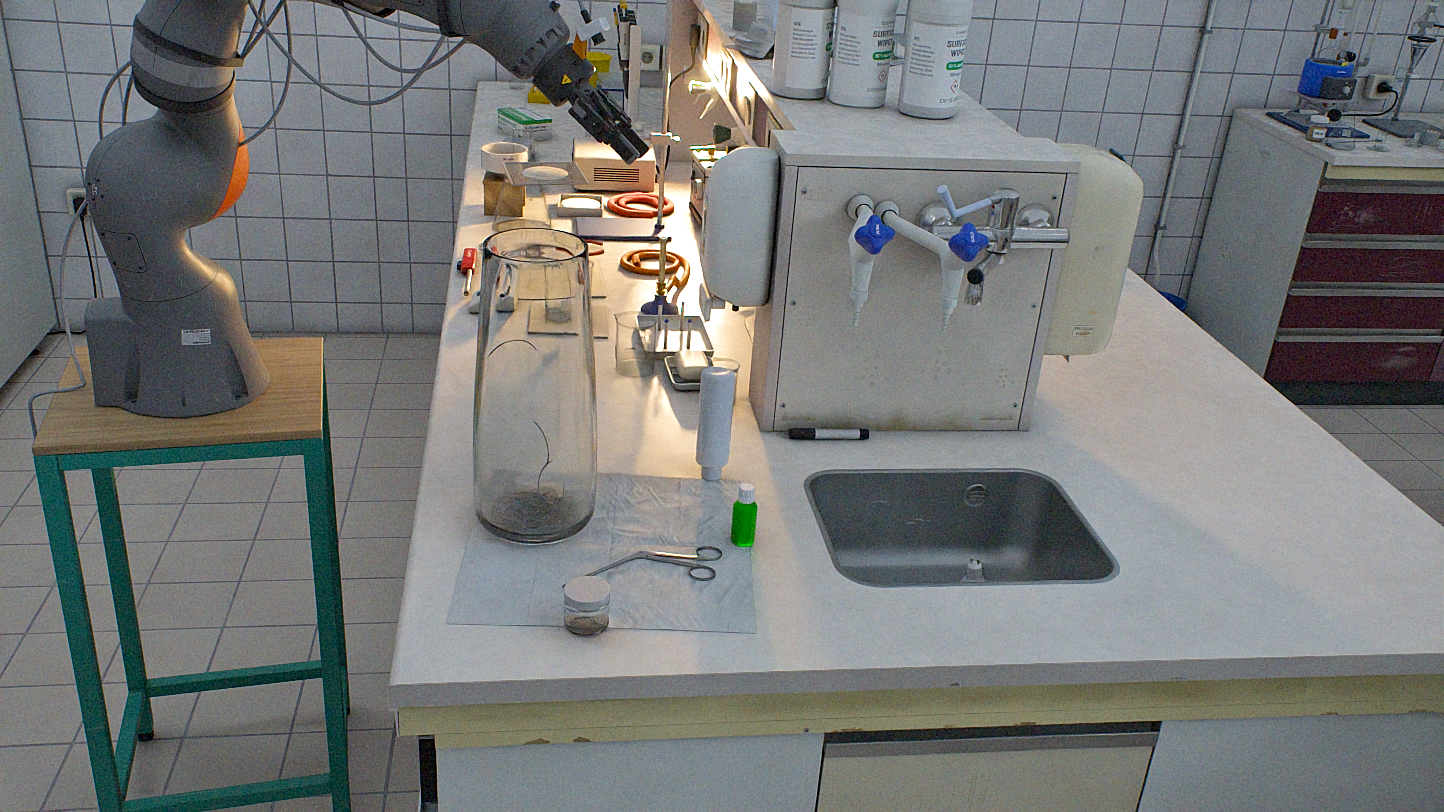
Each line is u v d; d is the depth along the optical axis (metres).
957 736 1.655
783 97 2.168
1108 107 4.503
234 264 4.328
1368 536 1.877
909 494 1.972
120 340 2.029
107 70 4.005
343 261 4.375
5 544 3.202
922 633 1.584
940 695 1.584
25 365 4.095
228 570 3.159
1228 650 1.597
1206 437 2.137
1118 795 1.720
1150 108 4.526
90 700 2.143
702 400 1.839
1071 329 2.050
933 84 2.064
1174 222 4.737
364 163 4.236
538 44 1.659
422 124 4.205
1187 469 2.029
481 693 1.452
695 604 1.604
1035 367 2.061
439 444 1.937
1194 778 1.724
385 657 2.895
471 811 1.580
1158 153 4.606
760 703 1.551
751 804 1.638
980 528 2.014
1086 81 4.450
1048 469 1.997
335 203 4.282
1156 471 2.015
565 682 1.461
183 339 2.015
